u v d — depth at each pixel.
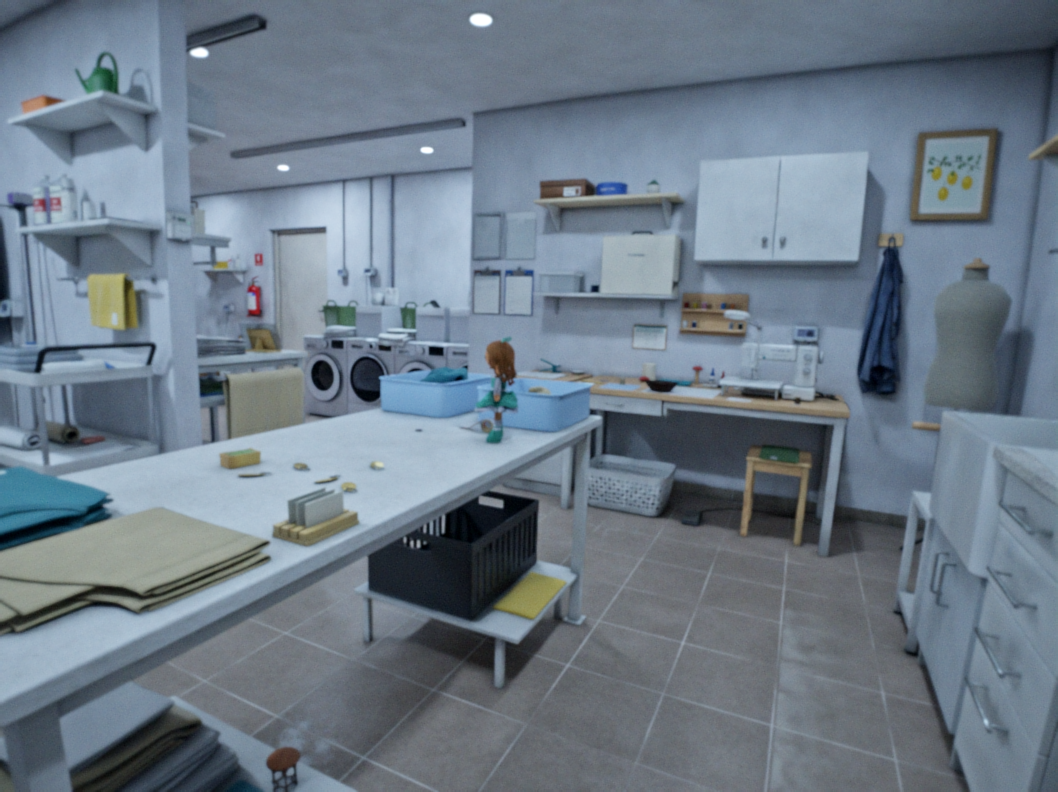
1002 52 2.790
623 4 2.578
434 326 5.444
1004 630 1.227
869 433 3.304
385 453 1.485
